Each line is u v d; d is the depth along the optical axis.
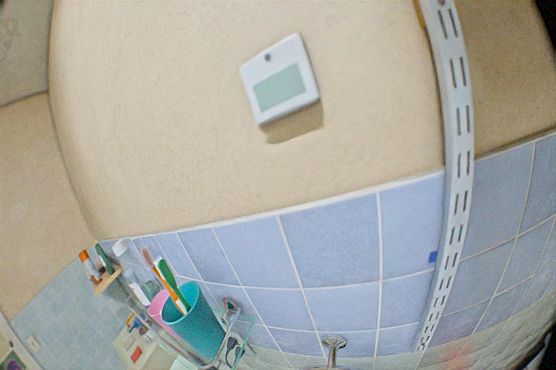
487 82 0.063
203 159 0.208
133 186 0.315
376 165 0.138
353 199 0.149
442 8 0.054
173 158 0.229
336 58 0.118
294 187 0.177
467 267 0.115
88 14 0.192
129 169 0.299
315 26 0.114
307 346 0.283
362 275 0.175
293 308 0.243
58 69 0.386
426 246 0.133
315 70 0.128
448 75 0.071
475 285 0.114
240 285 0.269
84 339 0.686
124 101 0.232
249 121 0.168
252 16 0.126
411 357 0.202
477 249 0.104
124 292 1.151
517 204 0.065
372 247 0.158
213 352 0.220
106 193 0.433
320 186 0.166
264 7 0.120
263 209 0.201
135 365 0.661
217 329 0.236
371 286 0.176
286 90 0.130
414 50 0.090
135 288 0.287
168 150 0.227
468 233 0.106
